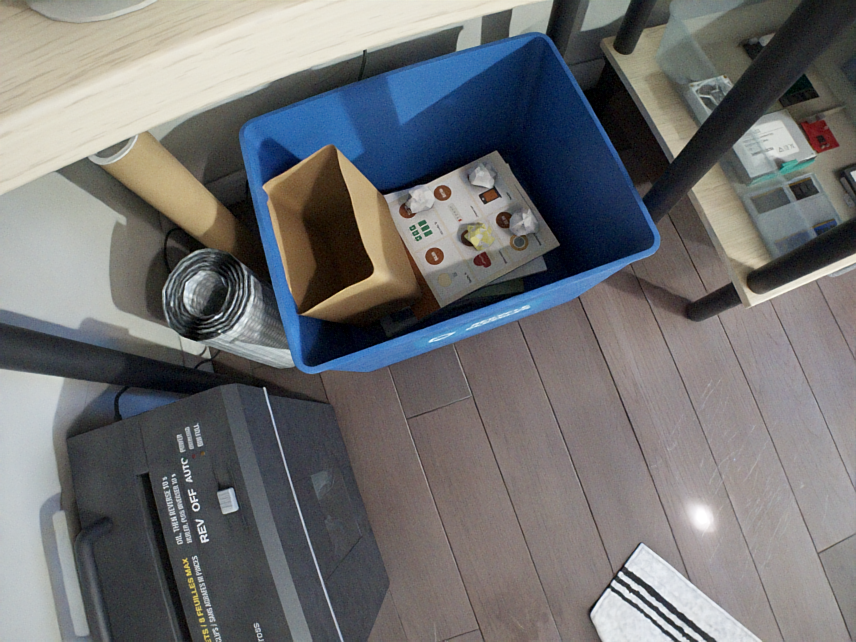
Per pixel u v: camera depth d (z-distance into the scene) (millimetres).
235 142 773
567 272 854
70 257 544
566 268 854
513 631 714
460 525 762
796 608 696
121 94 116
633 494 760
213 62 119
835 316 818
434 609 729
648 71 734
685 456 771
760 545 726
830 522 727
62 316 499
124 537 392
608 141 590
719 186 677
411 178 888
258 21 113
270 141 668
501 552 748
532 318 843
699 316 795
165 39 112
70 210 569
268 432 473
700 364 809
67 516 409
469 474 782
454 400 813
